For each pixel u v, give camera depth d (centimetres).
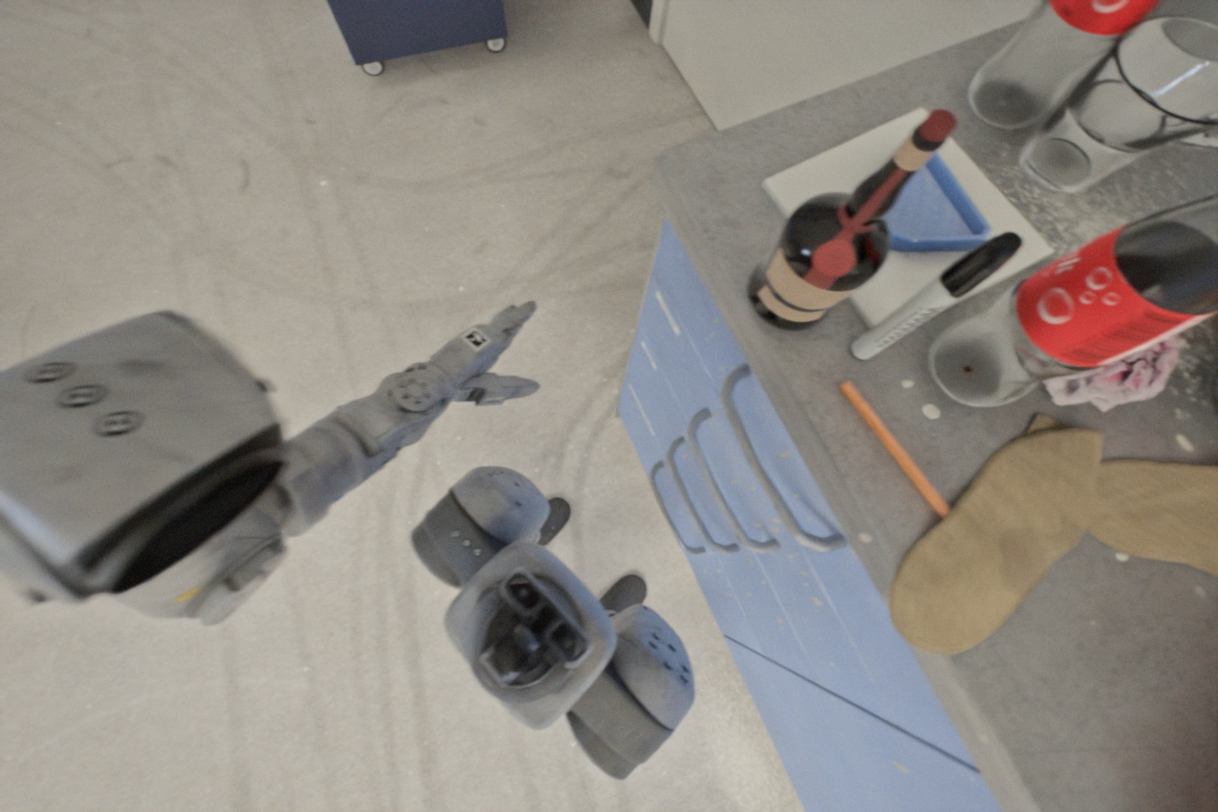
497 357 61.0
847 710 56.4
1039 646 31.3
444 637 114.9
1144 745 29.7
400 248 144.6
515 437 127.9
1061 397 35.4
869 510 33.9
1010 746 29.8
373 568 119.6
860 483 34.4
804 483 45.5
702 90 152.2
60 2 176.5
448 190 150.0
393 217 147.7
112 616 117.9
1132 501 33.3
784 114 43.5
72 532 12.1
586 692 46.8
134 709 112.2
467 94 160.3
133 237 147.8
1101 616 31.7
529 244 144.0
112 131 159.4
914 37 87.3
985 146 42.1
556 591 42.8
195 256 145.5
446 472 125.7
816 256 30.3
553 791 105.9
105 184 153.6
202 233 147.7
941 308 29.0
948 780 41.7
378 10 140.5
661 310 63.5
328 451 38.1
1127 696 30.4
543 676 38.7
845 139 42.6
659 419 85.0
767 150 42.5
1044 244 38.4
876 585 35.8
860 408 35.4
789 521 43.0
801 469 45.0
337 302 140.1
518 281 140.7
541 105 158.3
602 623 45.2
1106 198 40.3
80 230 149.0
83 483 12.7
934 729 40.7
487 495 54.1
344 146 155.6
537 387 57.9
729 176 41.8
